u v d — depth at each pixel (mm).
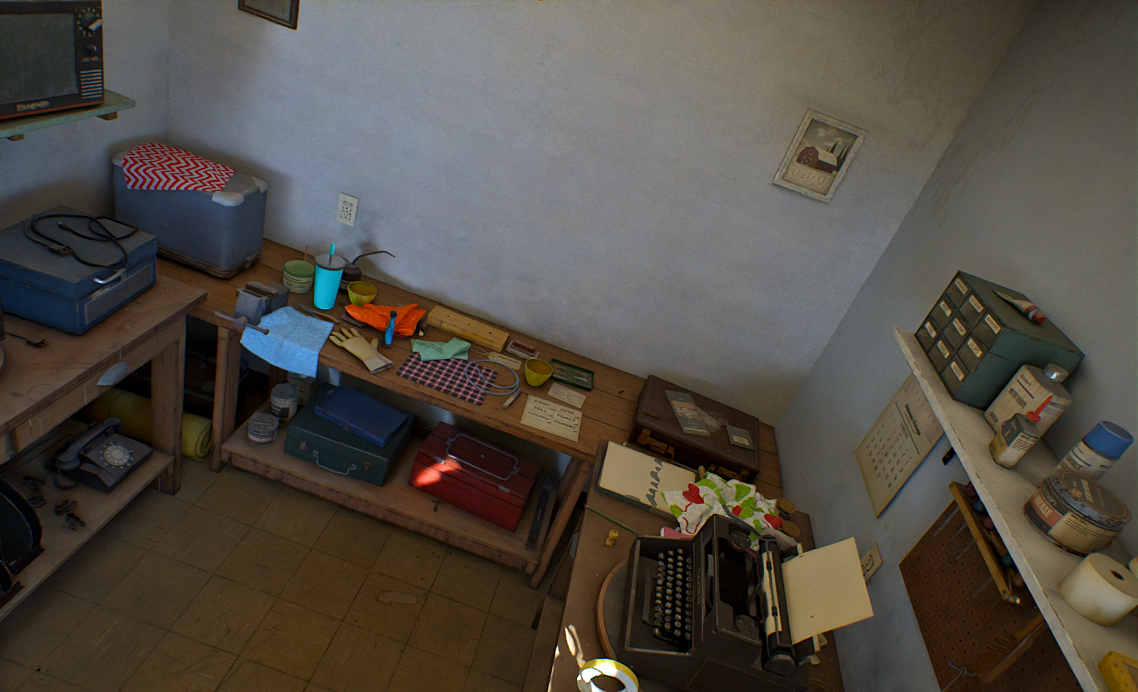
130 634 2053
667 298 2553
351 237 2648
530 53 2226
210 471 2636
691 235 2425
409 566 2564
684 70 2175
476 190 2475
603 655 1498
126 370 1870
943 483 1552
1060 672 1056
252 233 2421
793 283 2447
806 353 2567
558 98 2278
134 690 1932
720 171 2304
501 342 2544
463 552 2697
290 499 2646
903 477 1702
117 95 1857
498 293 2659
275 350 2228
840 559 1457
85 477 2174
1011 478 1123
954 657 1286
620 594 1602
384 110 2392
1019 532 993
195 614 2164
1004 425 1230
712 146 2271
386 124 2415
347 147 2478
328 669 2153
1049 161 1609
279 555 2430
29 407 1563
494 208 2497
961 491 1371
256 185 2360
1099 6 1642
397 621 2363
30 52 1512
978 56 2028
